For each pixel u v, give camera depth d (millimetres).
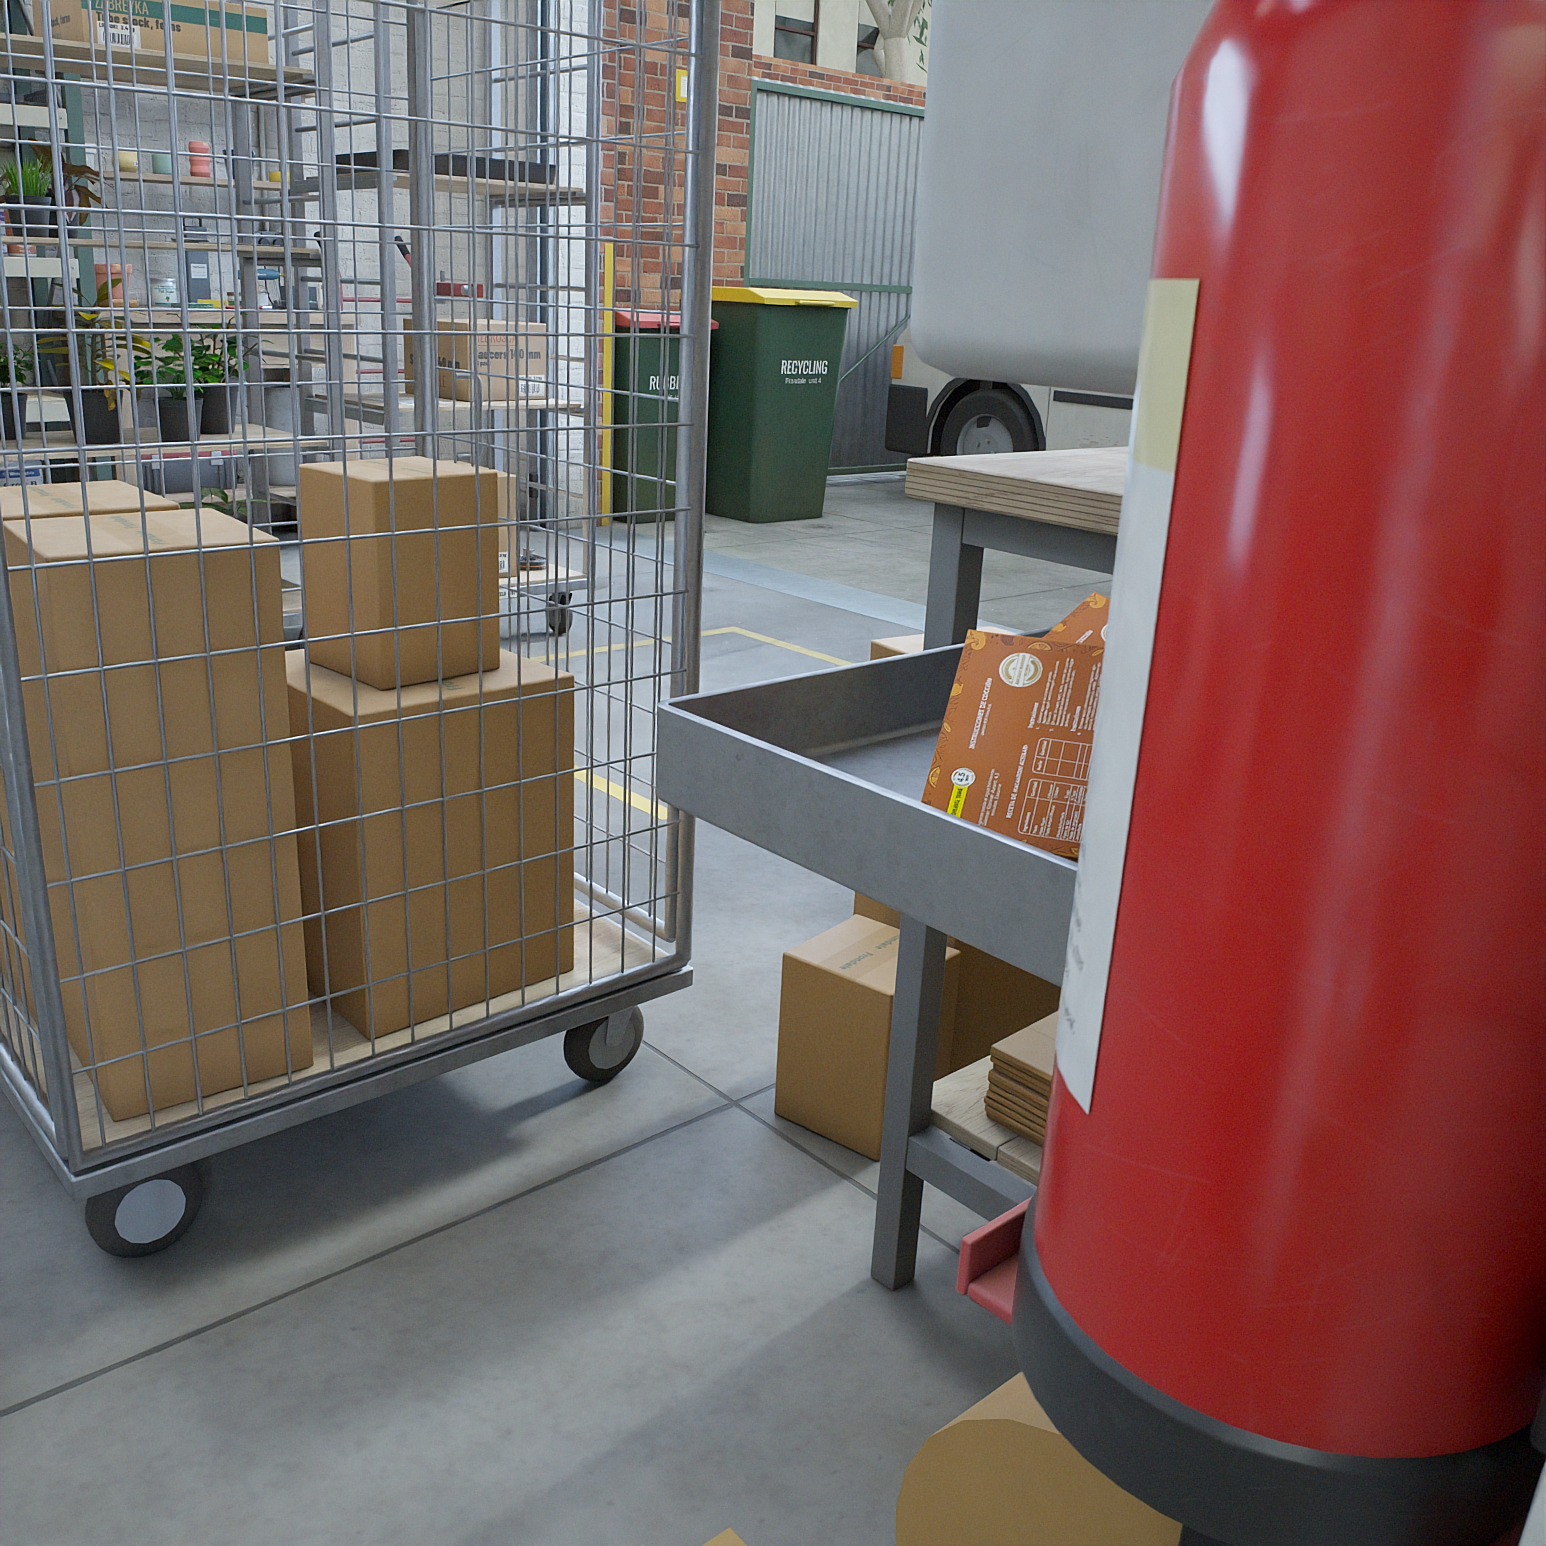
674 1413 1371
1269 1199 316
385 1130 1806
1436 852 281
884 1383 1422
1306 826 292
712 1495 1277
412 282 2097
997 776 729
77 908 1430
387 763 1573
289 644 1406
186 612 1369
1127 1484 356
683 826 1828
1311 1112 306
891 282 8044
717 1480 1294
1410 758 278
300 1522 1222
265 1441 1308
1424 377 259
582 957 1888
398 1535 1216
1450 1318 314
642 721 3545
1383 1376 320
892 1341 1481
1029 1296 390
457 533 1632
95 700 1340
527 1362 1427
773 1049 2048
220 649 1400
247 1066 1544
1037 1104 1441
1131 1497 687
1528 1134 300
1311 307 269
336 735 1566
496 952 1750
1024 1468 741
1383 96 252
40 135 4901
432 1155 1759
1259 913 302
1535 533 259
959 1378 1433
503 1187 1705
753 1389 1407
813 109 7340
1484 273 250
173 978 1464
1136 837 329
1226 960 310
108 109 5024
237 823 1460
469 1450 1313
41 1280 1498
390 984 1653
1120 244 508
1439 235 251
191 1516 1220
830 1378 1426
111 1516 1214
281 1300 1493
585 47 5623
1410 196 253
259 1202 1651
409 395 4189
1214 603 298
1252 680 293
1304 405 274
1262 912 302
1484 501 260
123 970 1429
